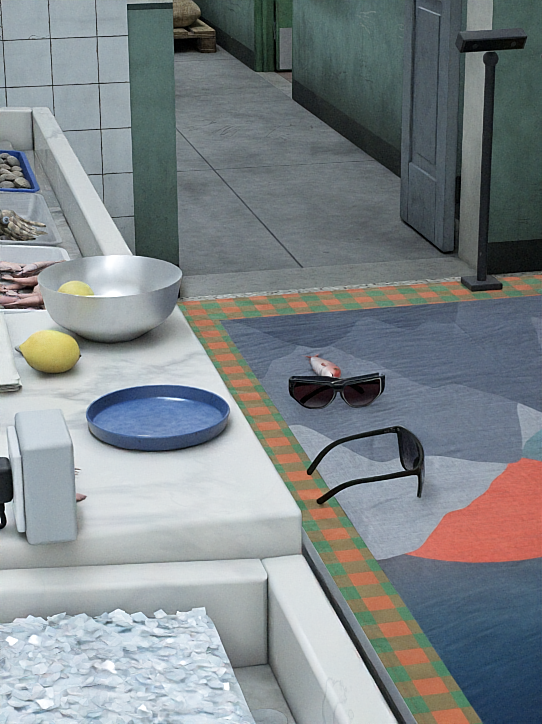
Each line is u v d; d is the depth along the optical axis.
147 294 2.135
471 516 2.000
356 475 2.121
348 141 7.921
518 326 2.704
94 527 1.649
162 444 1.828
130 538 1.650
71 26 5.109
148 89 5.238
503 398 2.386
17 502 1.595
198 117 8.518
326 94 8.283
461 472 2.129
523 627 1.735
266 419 2.314
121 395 1.965
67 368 2.071
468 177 5.789
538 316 2.755
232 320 2.742
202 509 1.689
